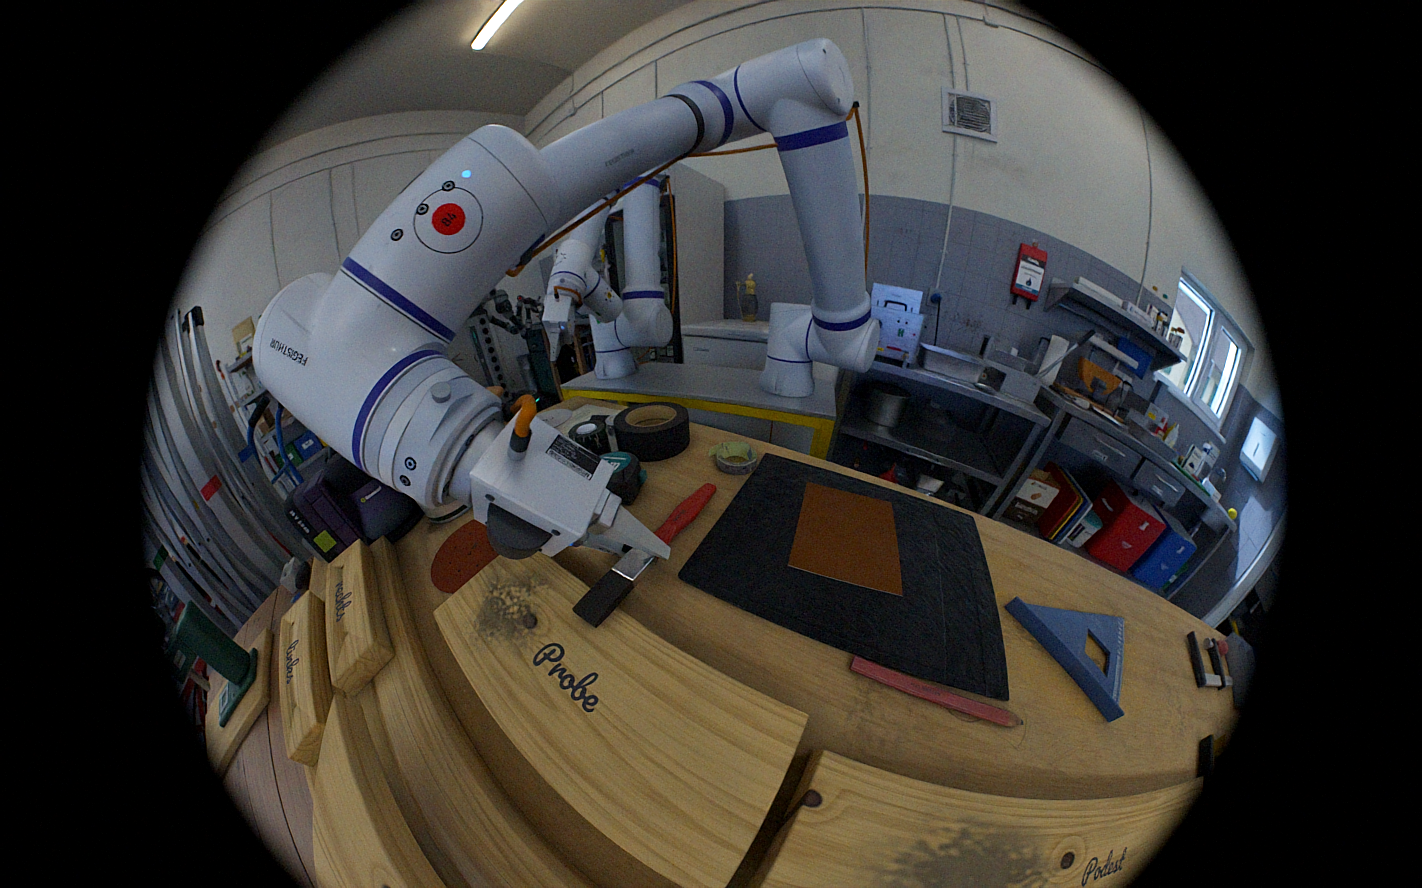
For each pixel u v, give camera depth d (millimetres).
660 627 206
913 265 1122
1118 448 504
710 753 118
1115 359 578
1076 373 821
